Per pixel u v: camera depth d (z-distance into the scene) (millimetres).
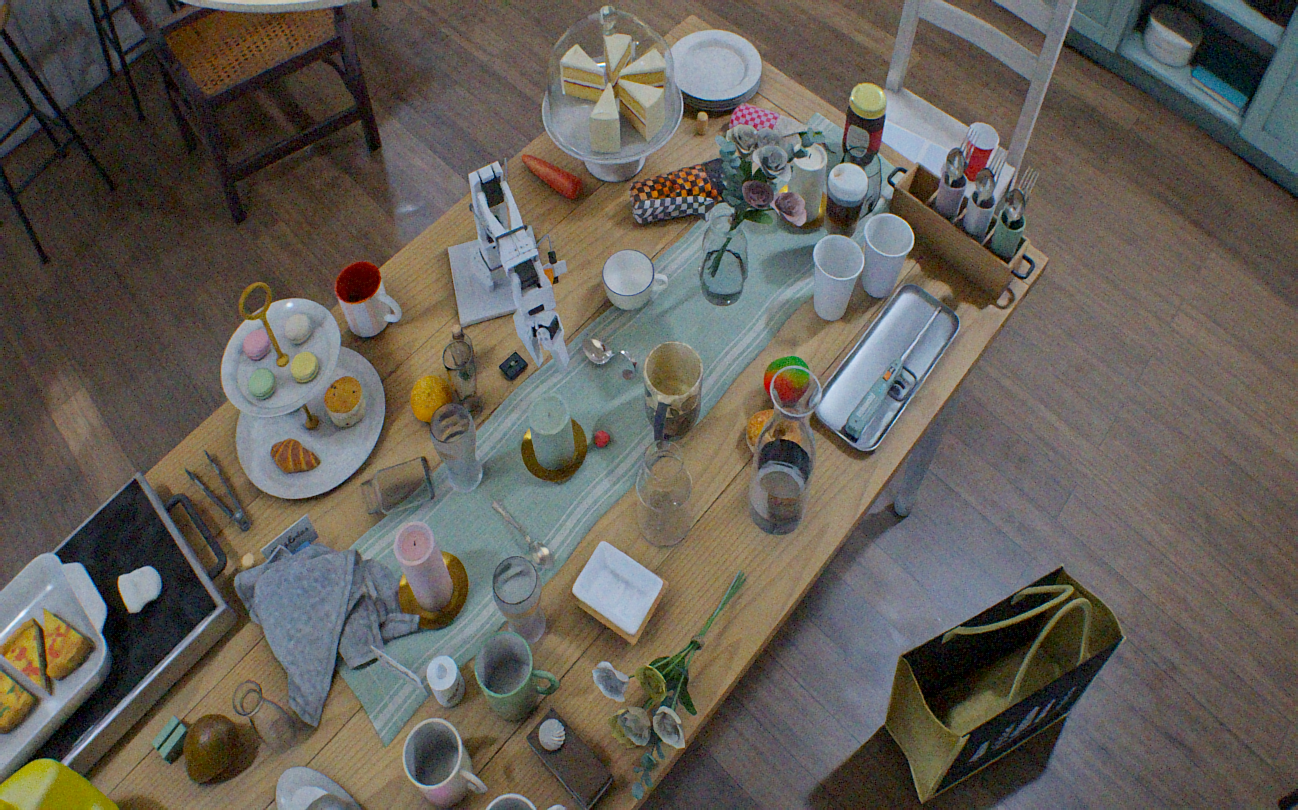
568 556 1422
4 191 2617
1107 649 1772
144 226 2835
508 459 1508
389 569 1409
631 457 1507
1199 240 2762
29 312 2670
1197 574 2206
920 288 1658
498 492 1479
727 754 2020
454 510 1463
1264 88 2722
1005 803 1951
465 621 1371
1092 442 2401
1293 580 2189
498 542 1435
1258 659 2090
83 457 2408
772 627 1364
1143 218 2806
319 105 3095
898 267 1604
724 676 1328
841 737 2034
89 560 1349
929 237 1707
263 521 1456
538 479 1490
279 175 2929
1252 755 1976
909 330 1626
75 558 1351
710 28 2056
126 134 3061
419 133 3010
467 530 1446
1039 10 2011
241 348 1428
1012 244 1599
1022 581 2210
